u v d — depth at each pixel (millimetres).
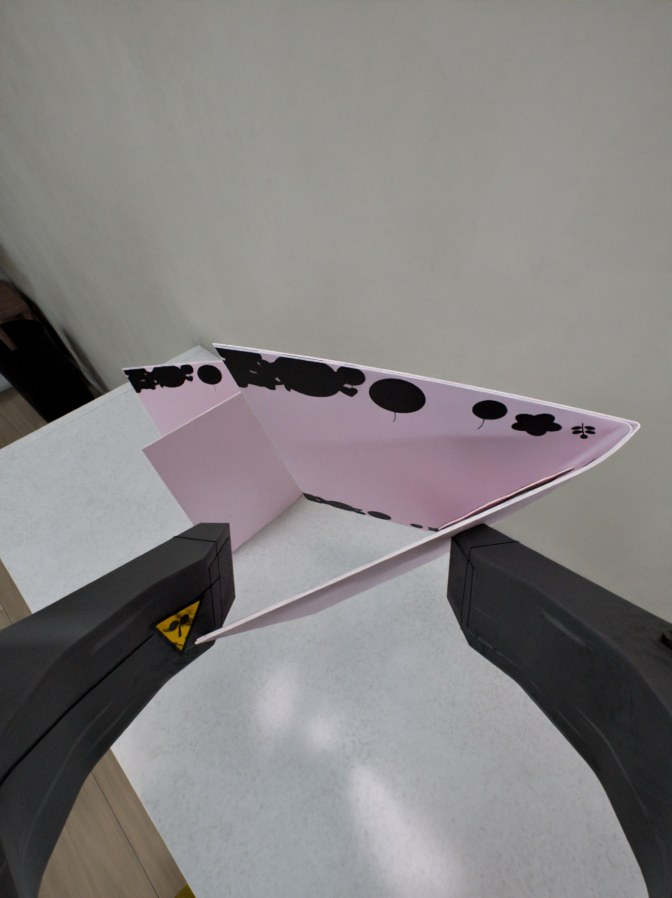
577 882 228
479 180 188
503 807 249
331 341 347
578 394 219
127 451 436
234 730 273
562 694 69
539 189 174
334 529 375
